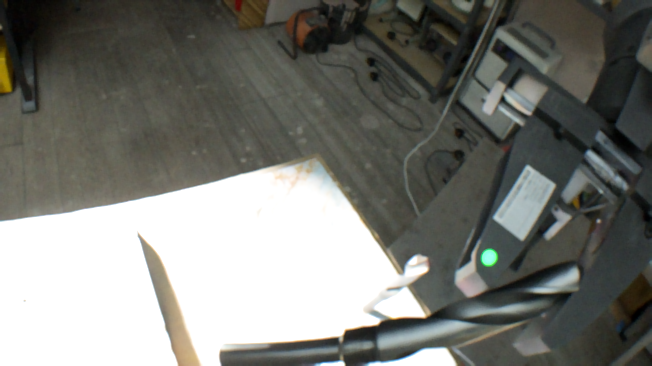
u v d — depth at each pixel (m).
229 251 0.448
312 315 0.361
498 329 0.070
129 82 1.945
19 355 0.307
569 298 0.057
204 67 2.054
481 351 0.295
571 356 0.405
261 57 2.128
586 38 1.149
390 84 1.902
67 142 1.595
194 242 0.461
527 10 1.490
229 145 1.596
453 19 1.599
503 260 0.086
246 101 1.830
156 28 2.368
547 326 0.055
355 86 1.902
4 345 0.315
